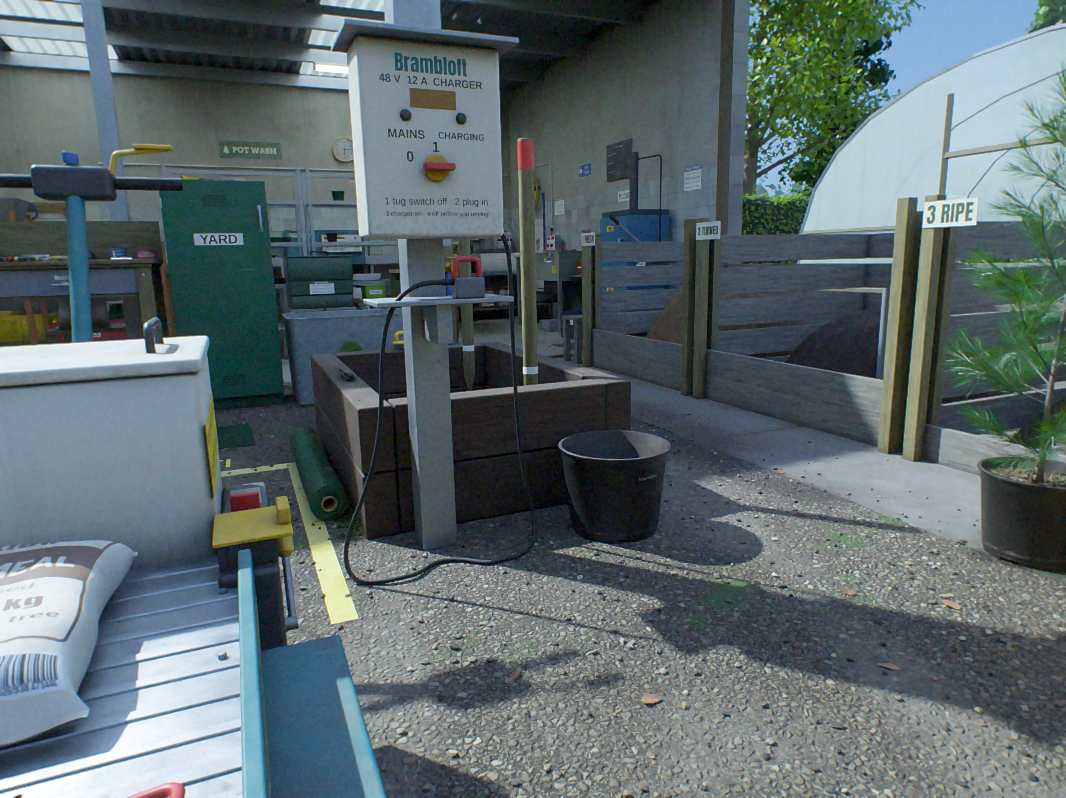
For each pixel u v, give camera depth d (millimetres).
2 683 546
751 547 1914
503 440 2139
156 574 855
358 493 2085
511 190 9602
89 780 518
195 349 958
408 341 1856
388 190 1595
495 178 1691
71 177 1530
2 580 681
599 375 2399
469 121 1642
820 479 2475
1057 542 1709
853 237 4213
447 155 1635
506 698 1280
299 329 3884
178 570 865
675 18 5873
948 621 1512
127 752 543
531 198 2331
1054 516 1693
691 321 3919
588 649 1434
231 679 640
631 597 1649
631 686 1307
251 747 485
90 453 842
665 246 5274
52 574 688
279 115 8300
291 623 1050
